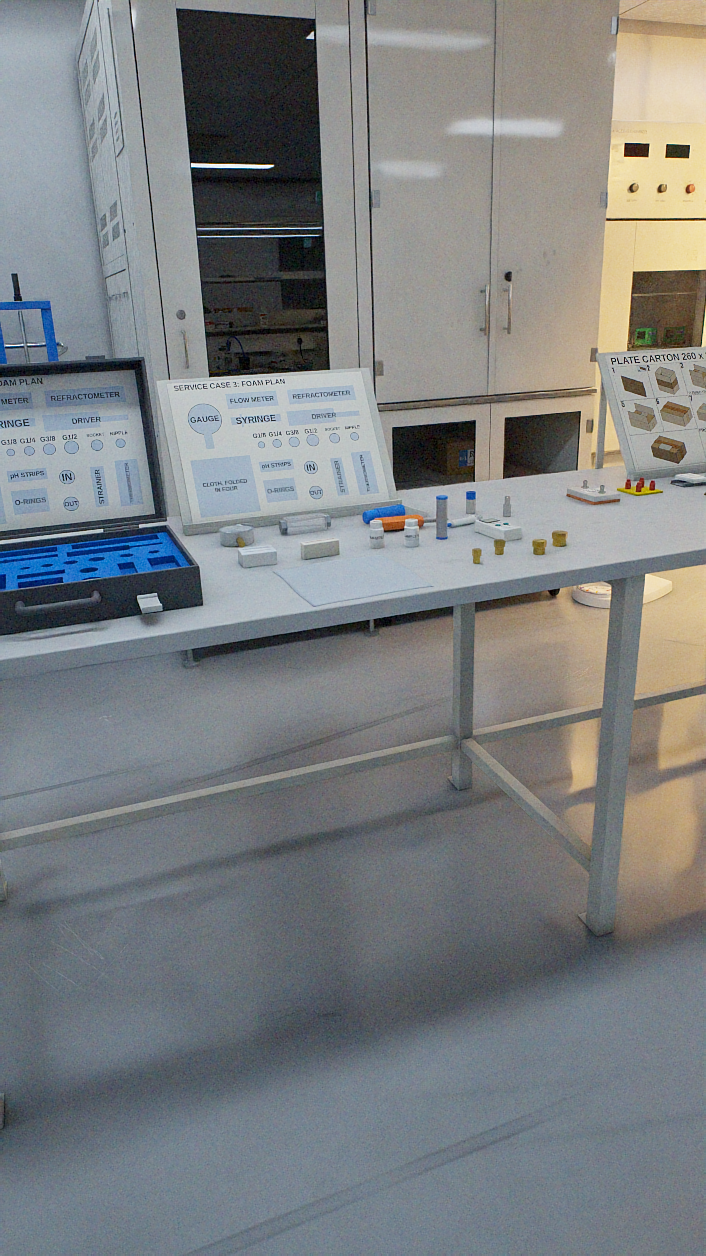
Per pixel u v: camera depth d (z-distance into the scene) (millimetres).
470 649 2103
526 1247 1151
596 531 1568
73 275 3615
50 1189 1251
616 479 2005
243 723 2637
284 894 1861
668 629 3250
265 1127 1333
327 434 1784
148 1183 1254
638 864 1916
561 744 2443
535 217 2986
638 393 2043
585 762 2344
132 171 2504
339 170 2706
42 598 1167
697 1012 1516
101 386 1456
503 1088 1384
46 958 1702
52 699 2852
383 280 2867
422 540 1552
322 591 1292
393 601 1259
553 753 2396
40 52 3329
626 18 4055
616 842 1636
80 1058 1470
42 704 2818
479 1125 1324
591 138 2967
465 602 1305
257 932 1751
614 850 1641
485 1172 1252
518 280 3038
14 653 1100
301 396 1784
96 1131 1337
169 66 2452
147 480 1499
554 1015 1521
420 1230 1177
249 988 1607
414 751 2148
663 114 4324
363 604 1243
